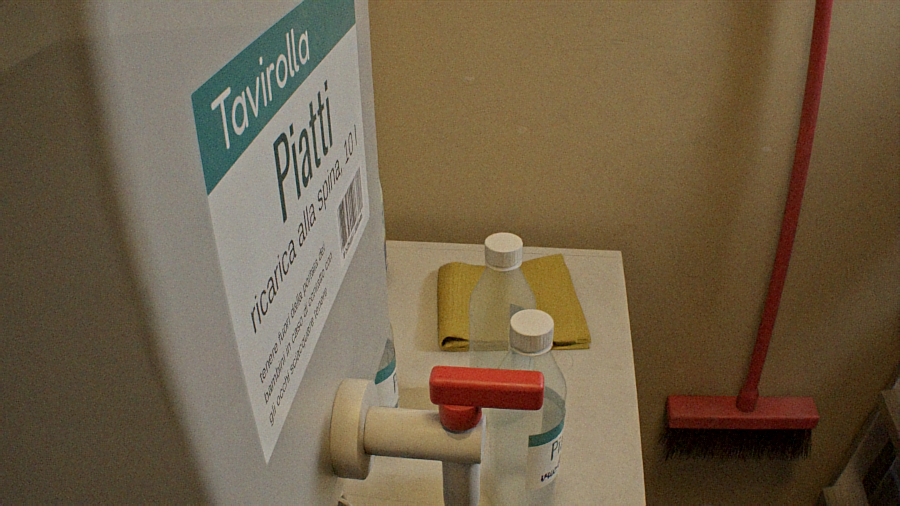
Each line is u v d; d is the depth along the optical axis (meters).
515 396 0.302
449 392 0.305
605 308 0.964
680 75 0.974
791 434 1.196
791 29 0.915
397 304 0.984
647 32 0.951
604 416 0.798
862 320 1.130
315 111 0.270
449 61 1.009
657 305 1.166
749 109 0.983
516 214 1.117
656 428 1.299
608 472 0.730
